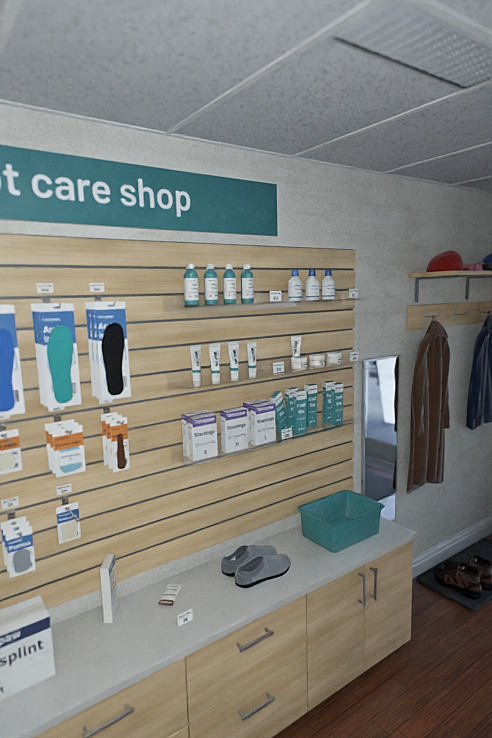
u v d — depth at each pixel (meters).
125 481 1.858
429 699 2.185
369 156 2.171
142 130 1.735
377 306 2.602
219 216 1.952
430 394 2.848
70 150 1.611
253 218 2.050
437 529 3.212
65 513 1.698
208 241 1.952
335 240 2.363
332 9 1.041
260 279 2.102
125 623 1.739
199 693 1.689
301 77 1.358
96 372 1.660
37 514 1.667
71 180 1.610
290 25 1.096
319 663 2.046
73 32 1.105
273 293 1.985
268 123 1.713
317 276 2.295
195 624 1.721
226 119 1.663
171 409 1.921
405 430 2.881
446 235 2.886
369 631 2.227
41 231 1.587
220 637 1.689
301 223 2.225
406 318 2.760
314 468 2.437
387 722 2.076
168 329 1.872
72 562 1.760
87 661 1.567
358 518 2.183
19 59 1.223
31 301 1.575
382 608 2.266
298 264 2.218
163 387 1.889
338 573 2.021
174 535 1.999
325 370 2.401
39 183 1.555
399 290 2.694
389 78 1.385
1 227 1.519
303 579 1.969
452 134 1.905
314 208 2.260
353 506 2.454
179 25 1.084
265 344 2.160
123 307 1.639
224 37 1.138
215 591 1.906
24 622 1.459
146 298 1.805
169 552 1.995
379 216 2.526
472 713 2.113
